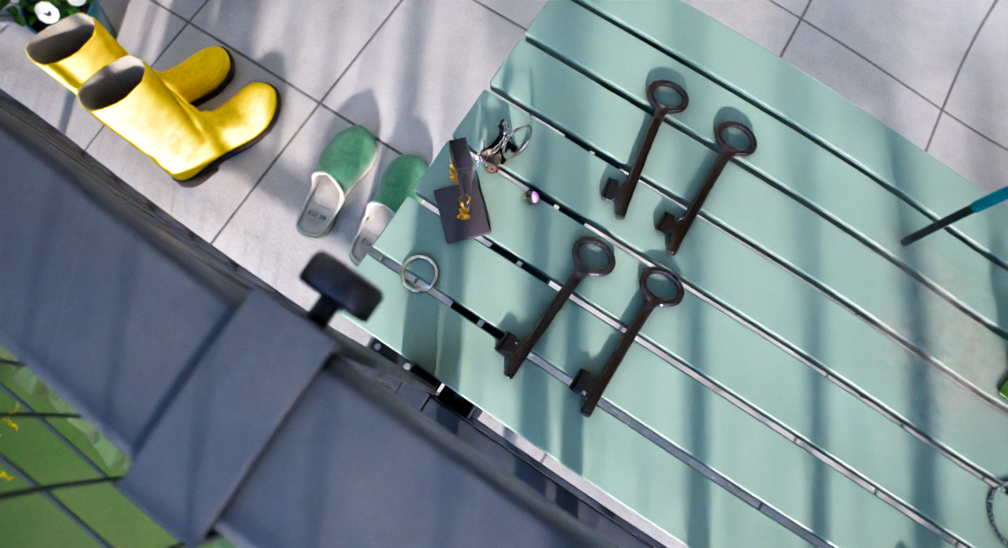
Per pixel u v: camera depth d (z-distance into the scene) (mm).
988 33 1423
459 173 392
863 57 1400
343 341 196
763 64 533
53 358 181
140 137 1067
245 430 172
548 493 467
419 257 486
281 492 173
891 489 450
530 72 528
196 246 987
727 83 530
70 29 1031
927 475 452
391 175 1253
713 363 472
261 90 1300
